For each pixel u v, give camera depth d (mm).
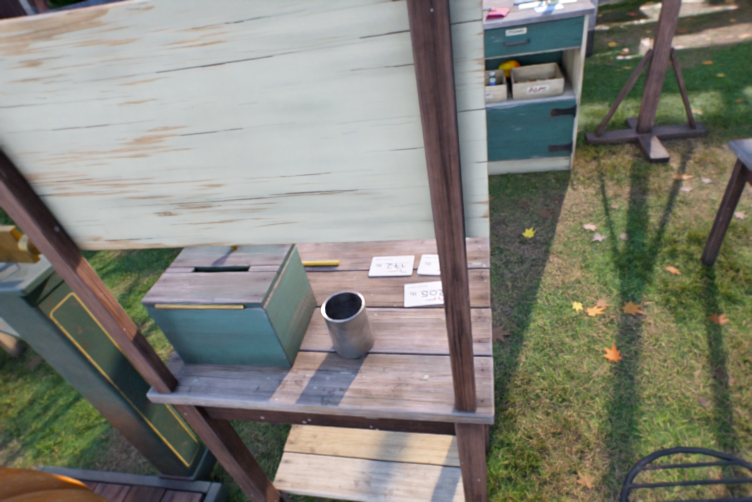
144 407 1218
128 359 1168
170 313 728
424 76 356
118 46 412
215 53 400
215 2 373
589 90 3602
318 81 401
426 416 667
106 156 496
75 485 1197
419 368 725
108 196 534
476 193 447
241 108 431
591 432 1430
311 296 860
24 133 495
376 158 441
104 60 423
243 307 678
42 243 568
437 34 335
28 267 931
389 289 888
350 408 689
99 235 580
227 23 382
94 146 490
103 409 1190
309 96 412
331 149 443
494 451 1435
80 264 604
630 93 3437
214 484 1386
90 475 1486
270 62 397
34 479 1119
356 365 751
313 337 819
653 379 1539
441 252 468
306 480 1141
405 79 387
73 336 1018
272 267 735
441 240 458
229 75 411
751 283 1780
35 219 547
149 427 1235
